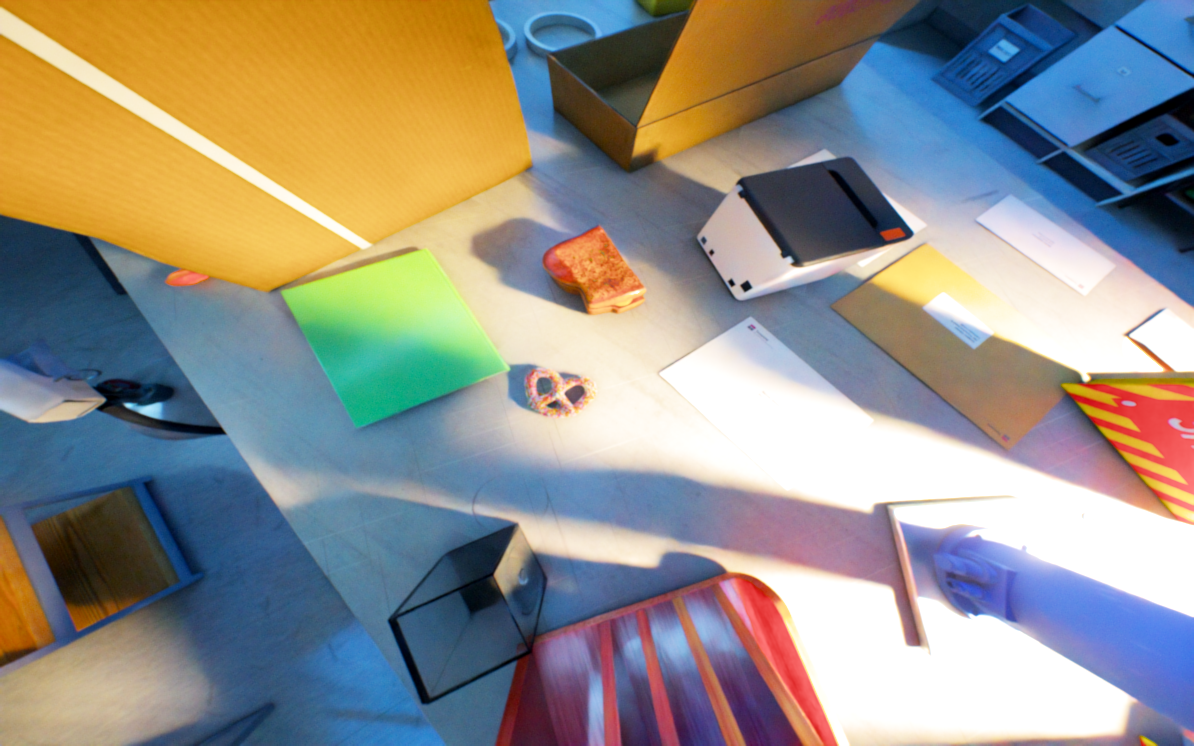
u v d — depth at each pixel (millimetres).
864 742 259
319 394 291
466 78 248
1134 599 213
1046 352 374
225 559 862
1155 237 1527
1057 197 1538
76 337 975
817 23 293
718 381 328
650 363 328
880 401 341
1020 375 362
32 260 1023
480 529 274
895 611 287
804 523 300
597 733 236
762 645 260
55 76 144
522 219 360
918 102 1631
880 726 263
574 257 301
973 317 377
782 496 305
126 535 806
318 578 870
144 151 180
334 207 275
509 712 197
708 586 269
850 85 473
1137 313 407
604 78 404
